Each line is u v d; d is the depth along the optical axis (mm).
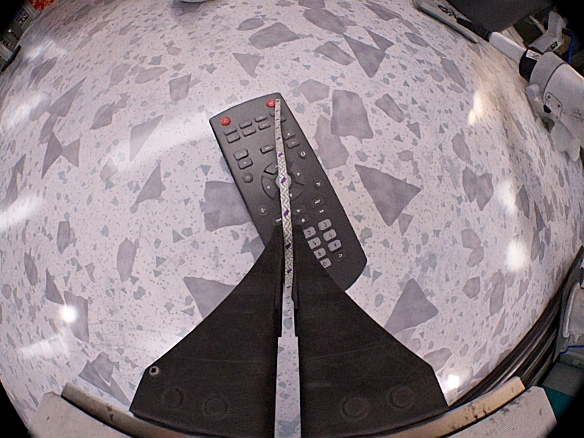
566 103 95
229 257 167
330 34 207
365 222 181
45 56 168
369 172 187
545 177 233
